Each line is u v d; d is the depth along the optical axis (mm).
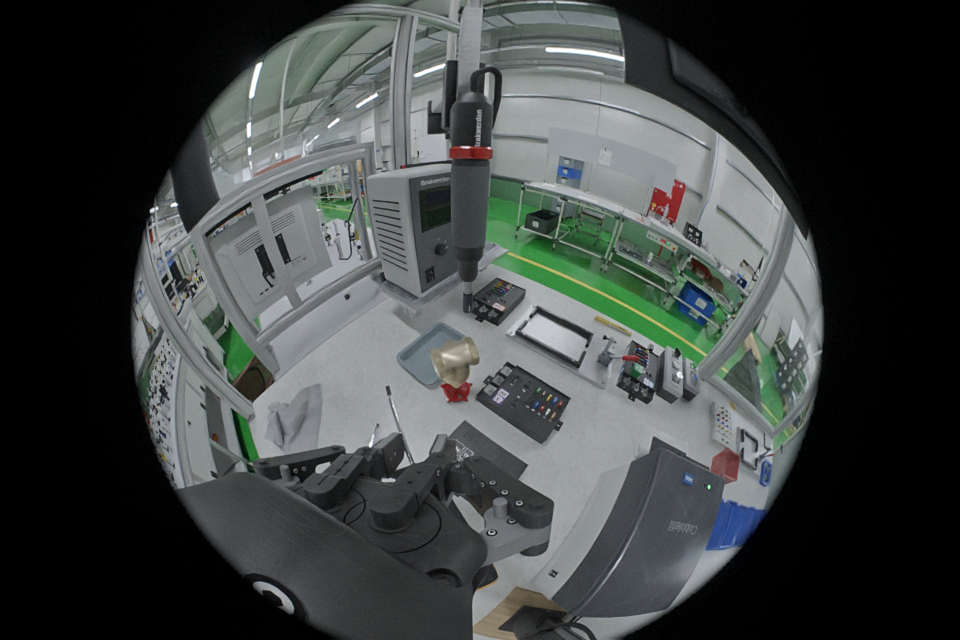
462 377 375
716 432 297
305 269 600
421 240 429
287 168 320
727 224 2151
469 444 342
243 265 379
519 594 143
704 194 2217
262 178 271
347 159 458
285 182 341
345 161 457
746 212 1484
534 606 115
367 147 482
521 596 139
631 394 439
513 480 72
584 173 4105
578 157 2749
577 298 2385
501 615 103
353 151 455
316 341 675
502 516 55
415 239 415
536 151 4429
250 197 269
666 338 1968
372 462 90
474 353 357
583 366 495
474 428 364
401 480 64
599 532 171
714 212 2110
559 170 3853
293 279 592
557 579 132
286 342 657
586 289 2537
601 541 148
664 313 2313
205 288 1027
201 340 809
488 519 55
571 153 2771
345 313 789
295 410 340
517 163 4962
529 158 4674
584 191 3115
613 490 229
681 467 157
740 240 2006
